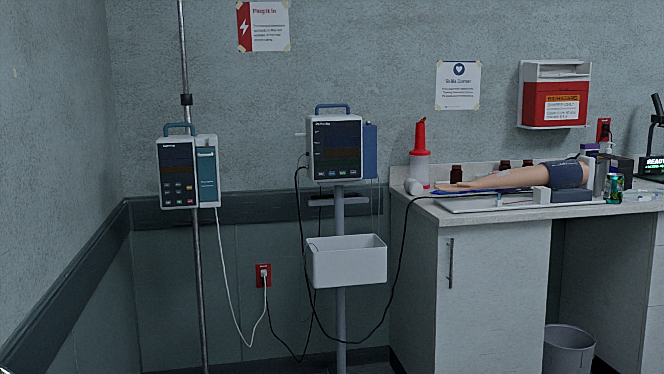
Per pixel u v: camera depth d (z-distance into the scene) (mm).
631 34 2628
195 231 2040
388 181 2541
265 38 2307
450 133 2552
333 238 2135
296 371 2640
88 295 1606
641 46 2651
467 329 2101
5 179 1104
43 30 1392
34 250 1243
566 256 2771
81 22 1778
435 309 2066
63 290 1378
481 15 2468
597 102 2666
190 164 1826
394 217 2514
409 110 2492
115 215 2104
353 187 2513
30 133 1259
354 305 2633
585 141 2696
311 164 1998
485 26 2482
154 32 2221
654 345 2290
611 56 2631
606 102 2675
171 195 1835
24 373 1096
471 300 2079
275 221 2461
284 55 2337
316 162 1989
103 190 1956
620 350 2417
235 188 2411
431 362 2136
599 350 2558
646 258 2235
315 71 2376
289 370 2632
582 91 2495
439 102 2510
